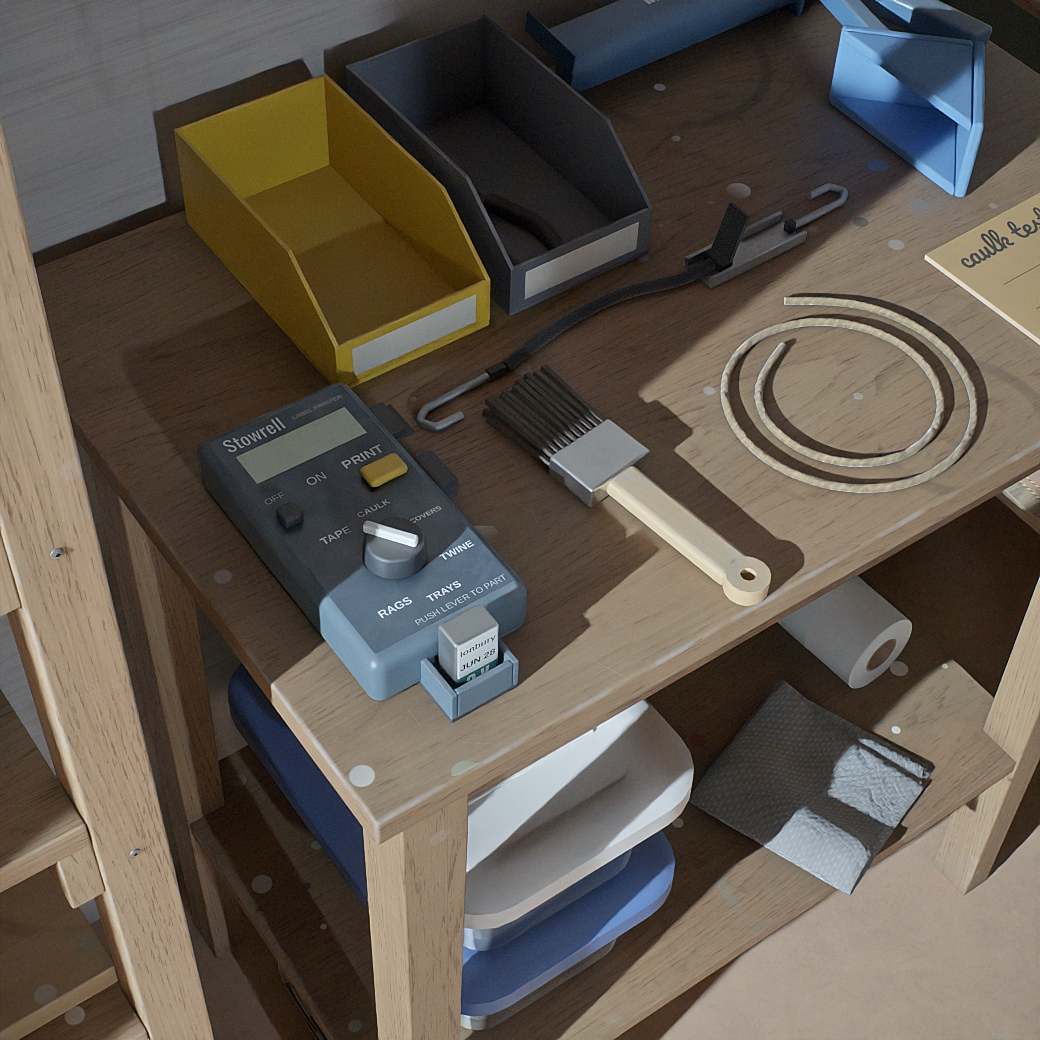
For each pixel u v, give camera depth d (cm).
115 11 107.3
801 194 120.5
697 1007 167.5
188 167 111.8
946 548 205.8
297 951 143.9
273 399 106.3
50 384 67.8
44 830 87.7
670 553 99.3
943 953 171.9
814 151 123.7
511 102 121.9
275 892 147.4
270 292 109.1
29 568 73.6
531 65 117.6
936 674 164.0
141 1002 102.7
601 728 128.6
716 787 153.0
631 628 95.8
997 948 172.4
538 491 102.1
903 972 170.5
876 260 116.3
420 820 89.8
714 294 113.6
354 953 143.9
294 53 117.5
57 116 109.7
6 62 105.2
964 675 164.0
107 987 107.1
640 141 123.9
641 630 95.7
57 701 80.3
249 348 109.2
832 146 124.1
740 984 169.2
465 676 90.6
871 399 107.8
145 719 155.4
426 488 97.1
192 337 109.7
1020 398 108.2
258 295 111.1
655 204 119.4
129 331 109.9
